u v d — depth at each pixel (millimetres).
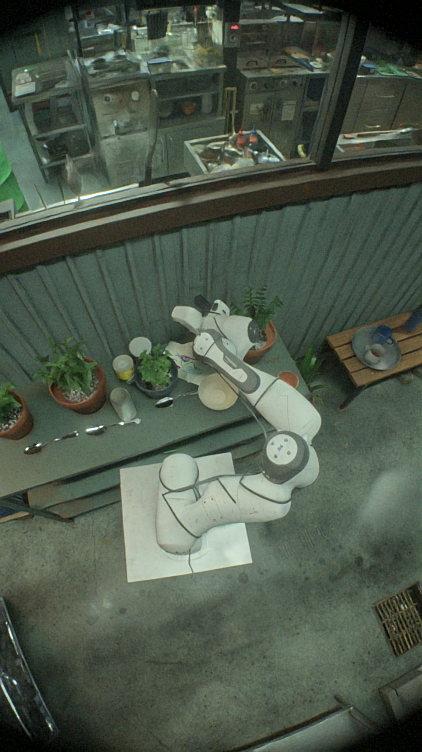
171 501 866
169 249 1109
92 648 1603
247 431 1615
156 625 1659
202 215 1001
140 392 1332
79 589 1732
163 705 1486
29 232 906
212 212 1003
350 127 3339
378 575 1756
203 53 2382
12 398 1112
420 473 2008
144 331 1430
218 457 1307
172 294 1301
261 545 1839
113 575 1767
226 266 1269
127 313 1307
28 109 3163
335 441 2106
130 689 1518
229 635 1639
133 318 1344
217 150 2127
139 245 1055
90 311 1213
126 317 1325
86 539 1849
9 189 2502
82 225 915
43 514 1539
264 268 1352
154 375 1171
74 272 1043
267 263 1332
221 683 1535
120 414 1215
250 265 1300
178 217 979
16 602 1690
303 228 1211
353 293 1734
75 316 1225
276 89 2773
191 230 1073
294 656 1588
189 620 1671
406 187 1197
